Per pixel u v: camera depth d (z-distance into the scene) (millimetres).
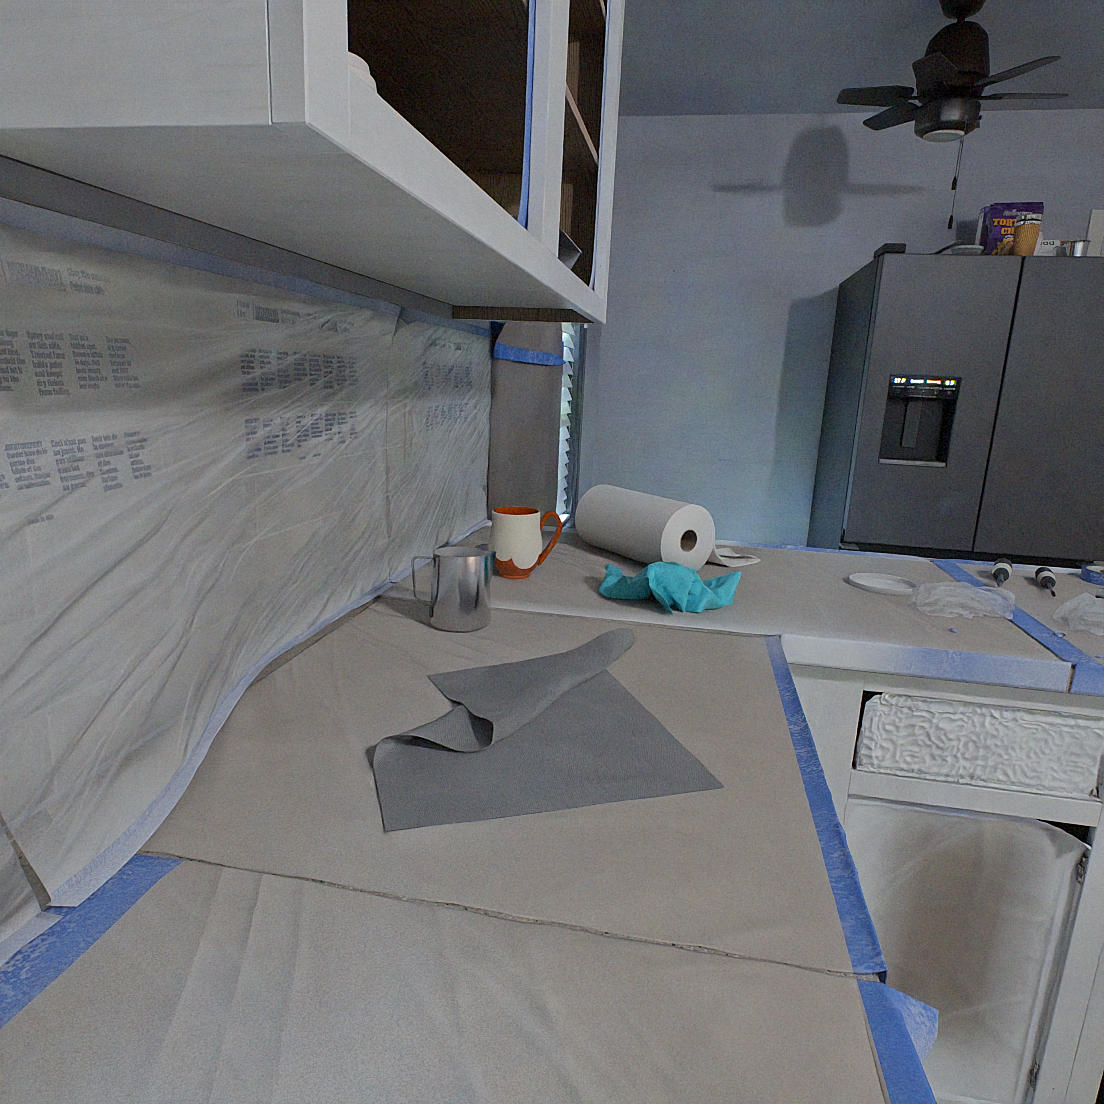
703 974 459
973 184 3362
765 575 1477
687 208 3604
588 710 830
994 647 1110
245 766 686
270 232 788
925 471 2796
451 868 556
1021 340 2647
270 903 503
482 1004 434
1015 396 2687
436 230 735
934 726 1128
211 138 468
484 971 455
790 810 651
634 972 459
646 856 582
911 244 3458
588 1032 419
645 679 930
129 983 439
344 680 885
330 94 367
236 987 440
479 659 967
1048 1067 1201
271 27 344
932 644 1109
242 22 345
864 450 2821
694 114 3504
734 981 455
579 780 684
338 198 617
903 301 2691
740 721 825
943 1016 1245
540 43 820
